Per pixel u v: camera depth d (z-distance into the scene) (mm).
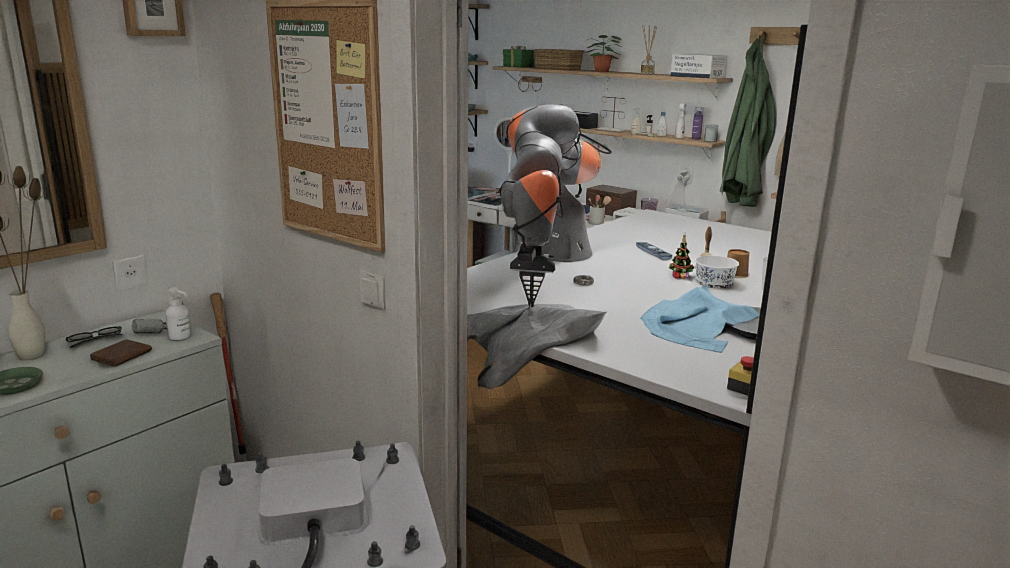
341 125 1789
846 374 1177
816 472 1249
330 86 1780
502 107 4780
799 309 1186
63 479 1763
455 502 2081
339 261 1945
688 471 3094
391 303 1851
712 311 2304
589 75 4094
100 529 1864
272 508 1328
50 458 1729
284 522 1317
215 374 2025
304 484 1400
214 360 2013
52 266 1957
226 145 2154
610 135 4135
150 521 1969
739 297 2461
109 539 1889
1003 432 1056
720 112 3881
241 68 2015
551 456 3182
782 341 1216
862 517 1217
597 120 4307
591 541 2654
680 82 3980
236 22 1979
